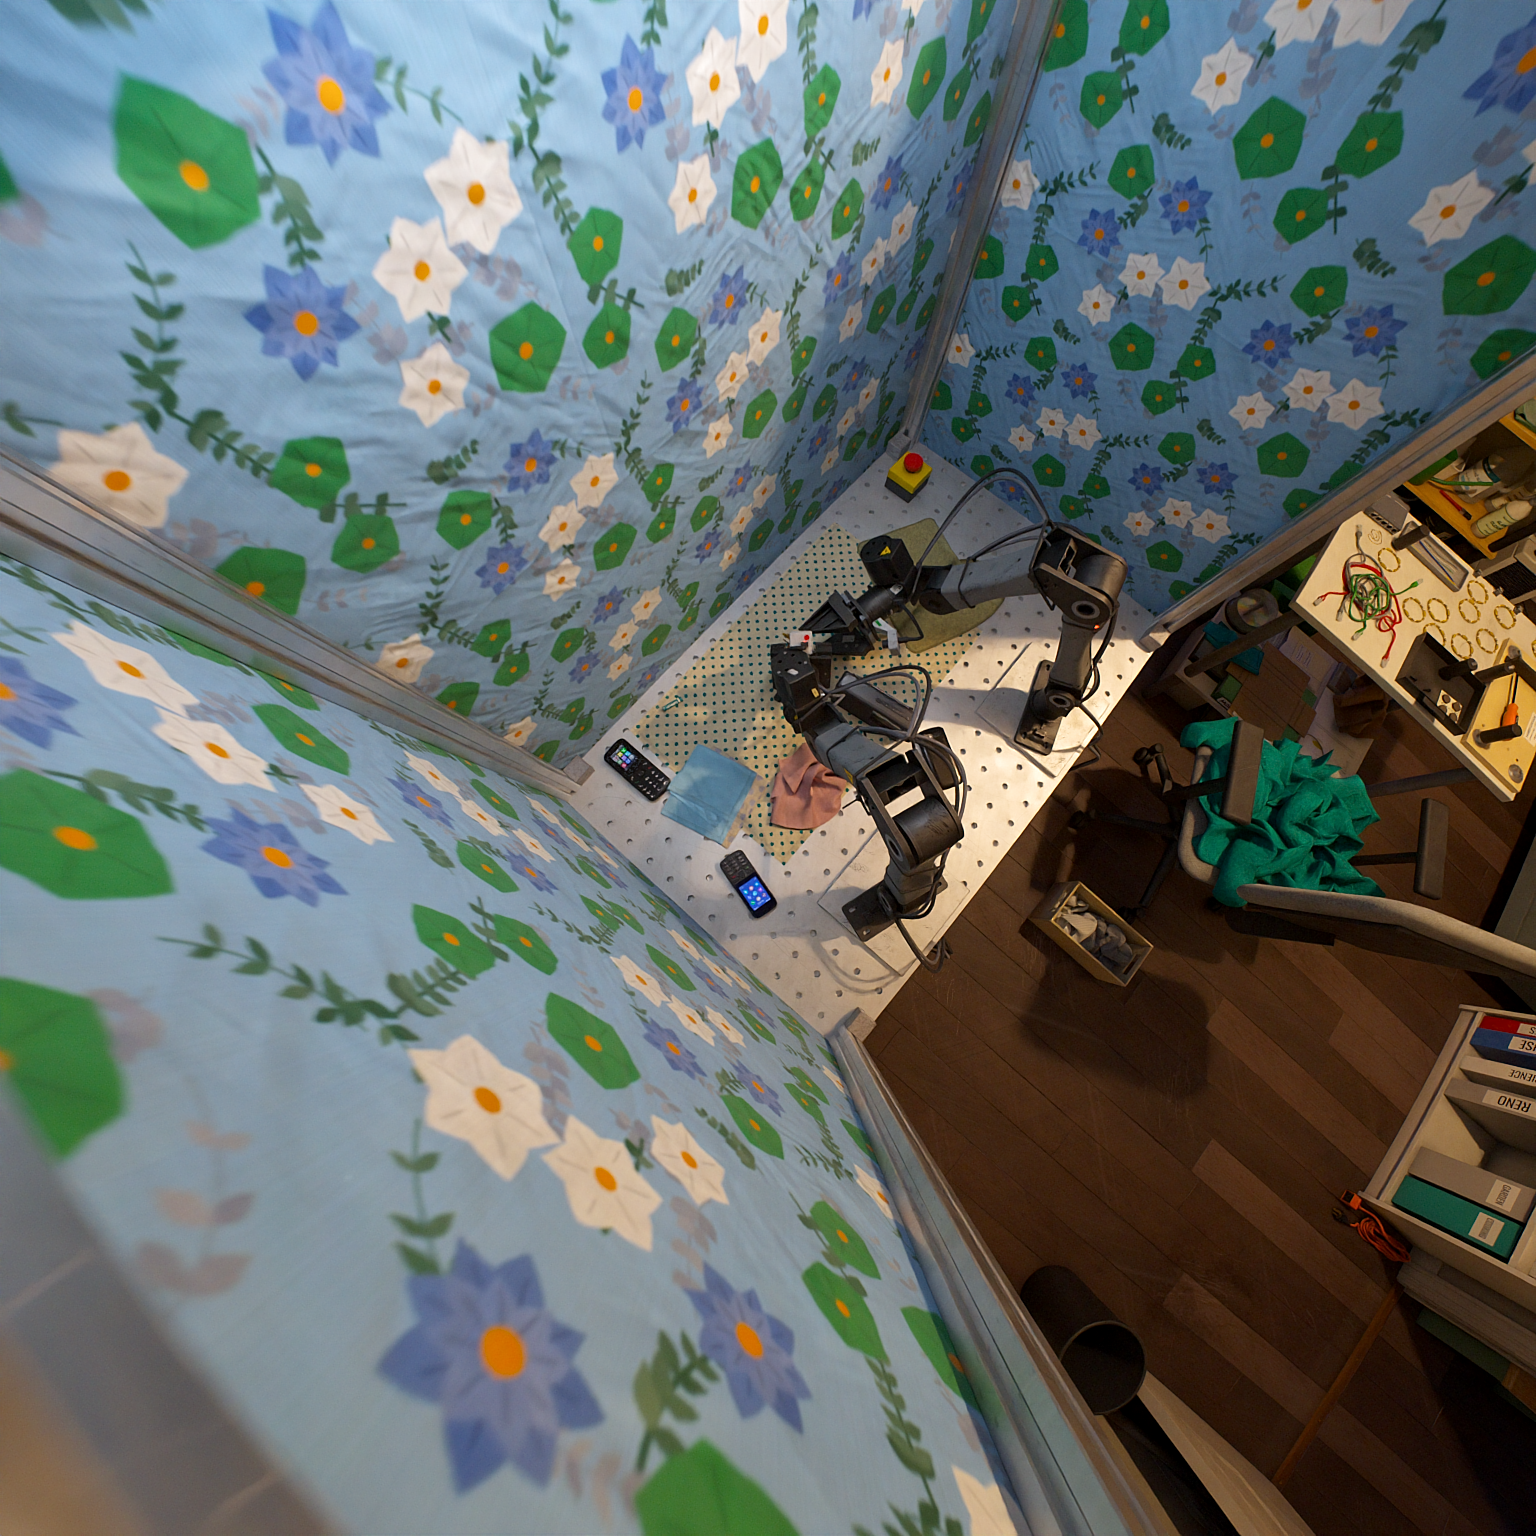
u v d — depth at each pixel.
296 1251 0.109
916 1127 1.601
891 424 1.122
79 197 0.190
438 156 0.279
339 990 0.192
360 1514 0.078
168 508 0.295
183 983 0.142
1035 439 1.007
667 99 0.348
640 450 0.604
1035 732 1.041
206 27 0.185
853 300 0.707
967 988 1.686
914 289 0.805
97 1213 0.086
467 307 0.357
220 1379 0.080
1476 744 1.111
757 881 1.001
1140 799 1.809
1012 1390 0.248
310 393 0.318
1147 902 1.642
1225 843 1.303
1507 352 0.481
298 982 0.179
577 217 0.368
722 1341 0.179
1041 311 0.816
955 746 1.065
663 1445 0.129
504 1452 0.103
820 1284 0.258
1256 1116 1.594
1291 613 1.276
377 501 0.406
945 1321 0.309
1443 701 1.147
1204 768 1.360
